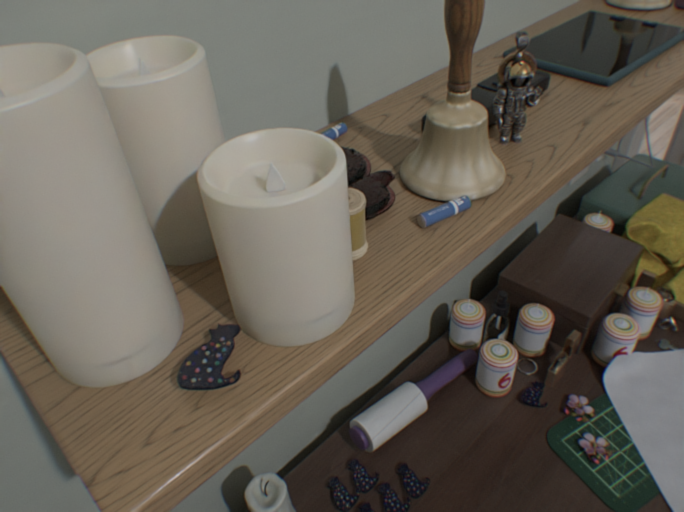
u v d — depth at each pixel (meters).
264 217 0.243
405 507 0.654
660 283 0.924
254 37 0.417
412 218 0.388
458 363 0.793
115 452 0.258
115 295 0.258
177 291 0.344
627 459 0.690
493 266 0.978
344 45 0.486
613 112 0.493
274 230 0.248
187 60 0.297
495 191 0.402
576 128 0.475
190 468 0.252
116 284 0.256
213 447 0.258
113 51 0.327
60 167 0.213
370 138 0.484
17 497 0.449
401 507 0.654
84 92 0.216
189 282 0.349
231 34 0.402
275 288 0.272
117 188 0.242
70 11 0.320
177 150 0.311
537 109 0.508
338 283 0.290
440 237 0.369
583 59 0.569
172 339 0.303
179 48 0.330
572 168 0.438
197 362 0.285
